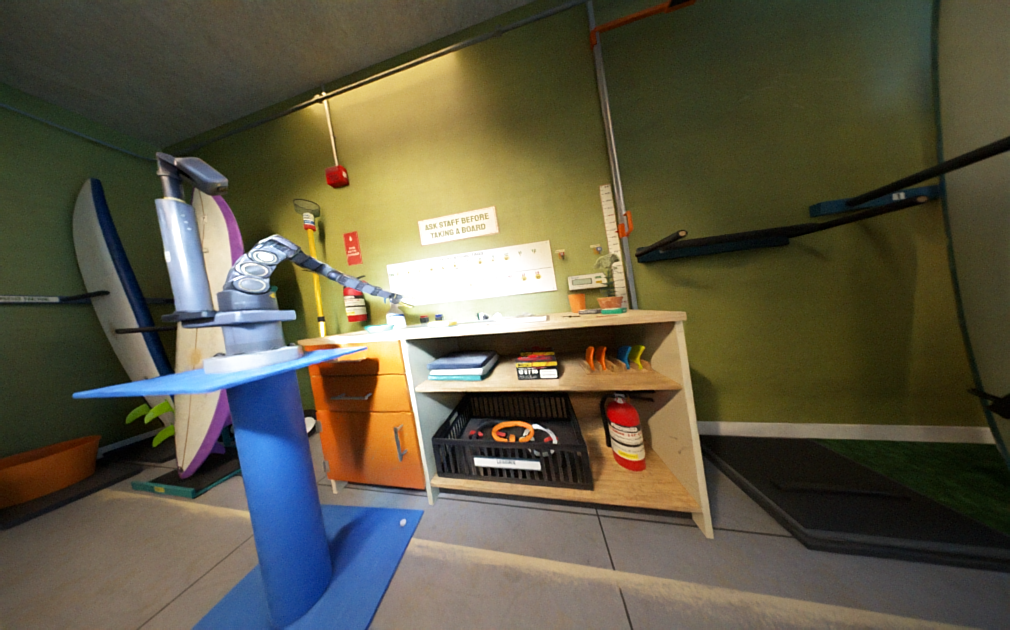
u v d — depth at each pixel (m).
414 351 0.781
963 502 0.602
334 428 0.799
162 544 0.697
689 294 0.977
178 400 1.053
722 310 0.954
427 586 0.526
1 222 1.120
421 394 0.782
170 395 1.193
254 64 1.195
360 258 1.334
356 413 0.773
